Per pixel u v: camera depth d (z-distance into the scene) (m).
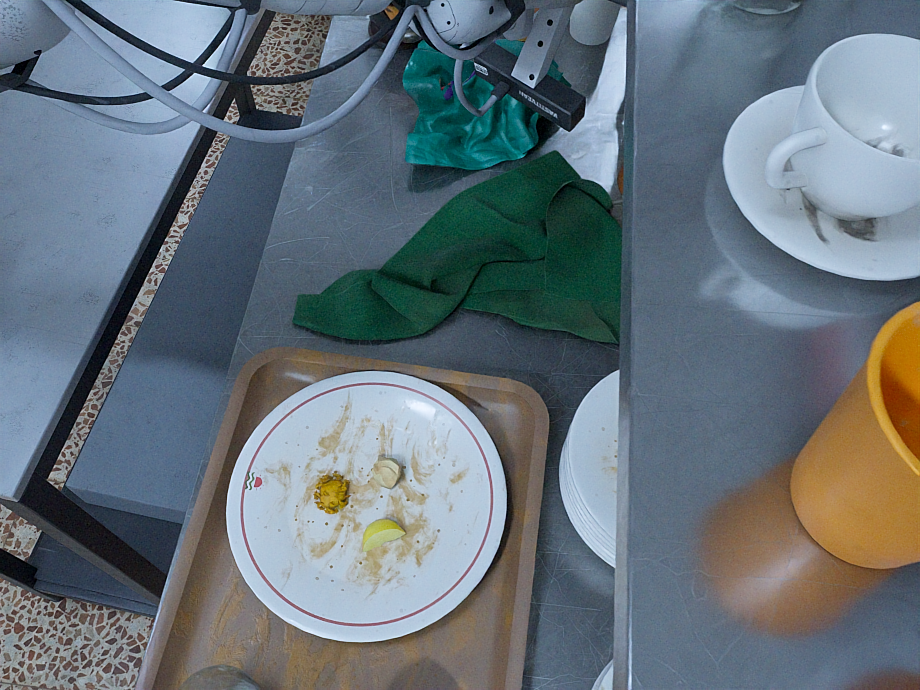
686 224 0.411
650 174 0.427
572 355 0.897
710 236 0.407
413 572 0.743
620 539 0.347
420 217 0.990
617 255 0.961
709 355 0.373
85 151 1.023
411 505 0.777
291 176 1.019
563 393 0.873
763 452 0.349
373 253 0.962
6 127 1.041
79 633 1.565
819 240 0.390
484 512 0.763
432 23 0.573
